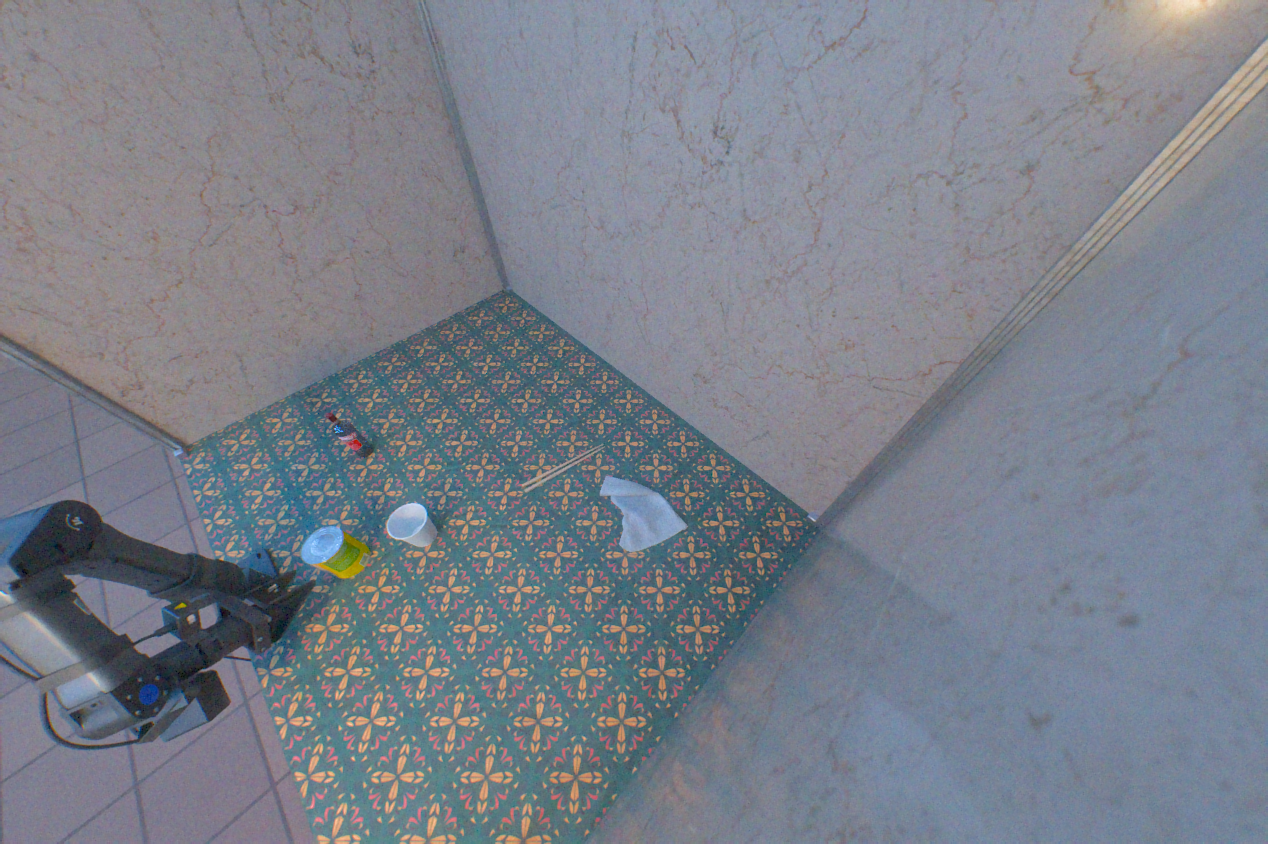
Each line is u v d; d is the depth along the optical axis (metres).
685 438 1.055
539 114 0.808
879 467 0.677
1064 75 0.329
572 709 0.703
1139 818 0.054
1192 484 0.086
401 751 0.668
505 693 0.717
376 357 1.233
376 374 1.190
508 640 0.768
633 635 0.774
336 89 0.856
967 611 0.128
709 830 0.190
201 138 0.765
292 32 0.770
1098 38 0.308
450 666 0.742
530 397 1.138
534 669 0.739
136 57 0.668
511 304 1.395
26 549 0.457
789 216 0.561
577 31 0.635
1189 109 0.298
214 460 1.008
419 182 1.065
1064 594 0.096
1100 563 0.093
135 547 0.589
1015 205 0.393
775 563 0.859
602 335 1.151
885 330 0.556
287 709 0.702
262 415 1.095
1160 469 0.097
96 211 0.728
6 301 0.715
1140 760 0.059
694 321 0.831
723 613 0.798
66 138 0.665
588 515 0.923
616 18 0.576
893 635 0.164
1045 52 0.329
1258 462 0.076
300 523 0.908
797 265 0.595
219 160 0.797
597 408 1.115
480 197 1.186
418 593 0.819
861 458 0.720
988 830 0.071
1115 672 0.071
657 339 0.965
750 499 0.949
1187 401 0.106
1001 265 0.427
